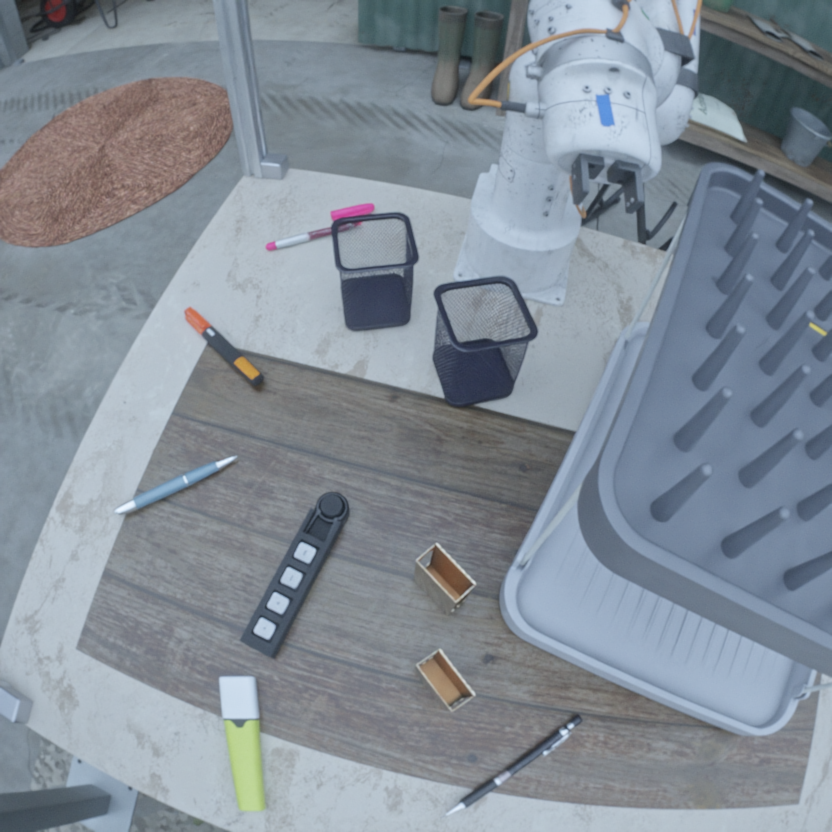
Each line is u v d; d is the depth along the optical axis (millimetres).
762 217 399
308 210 706
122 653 438
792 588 249
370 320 615
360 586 484
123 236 1712
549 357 608
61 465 1312
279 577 468
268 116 2055
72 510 502
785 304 328
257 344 603
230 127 2011
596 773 405
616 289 661
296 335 610
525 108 305
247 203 713
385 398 574
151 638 448
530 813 390
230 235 683
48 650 431
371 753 413
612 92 284
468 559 499
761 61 1806
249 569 486
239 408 563
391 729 424
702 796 386
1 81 2509
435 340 563
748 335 340
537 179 524
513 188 547
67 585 465
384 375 589
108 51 2527
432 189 1836
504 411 574
